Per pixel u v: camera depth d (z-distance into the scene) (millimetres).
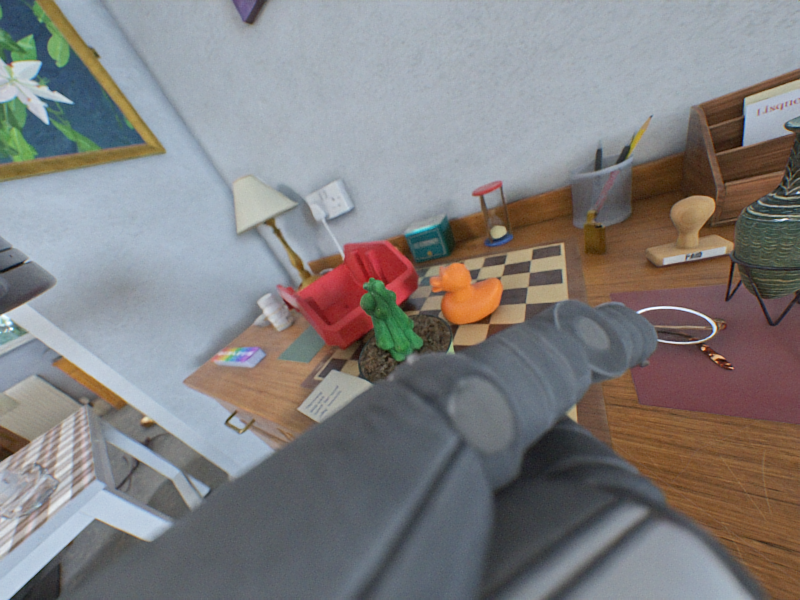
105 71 736
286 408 388
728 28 333
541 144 490
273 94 680
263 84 675
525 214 559
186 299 864
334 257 935
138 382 755
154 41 750
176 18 675
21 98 623
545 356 58
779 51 327
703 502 147
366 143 645
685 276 280
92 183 710
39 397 2602
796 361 181
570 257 400
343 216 823
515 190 556
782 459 148
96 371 707
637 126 420
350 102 603
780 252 179
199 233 909
